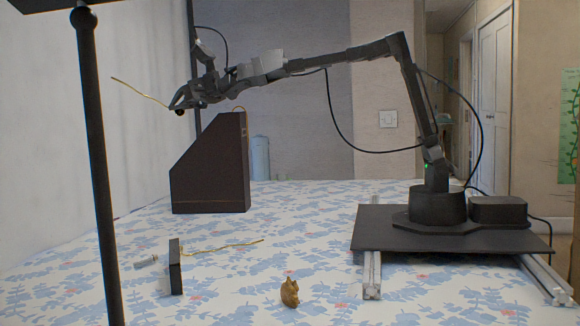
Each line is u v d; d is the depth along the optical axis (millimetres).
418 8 2455
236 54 2731
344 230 1108
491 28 4499
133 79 1451
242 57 2726
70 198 1128
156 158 1588
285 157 2764
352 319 652
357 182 1751
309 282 796
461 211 957
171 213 1375
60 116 1098
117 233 1175
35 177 1030
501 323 617
